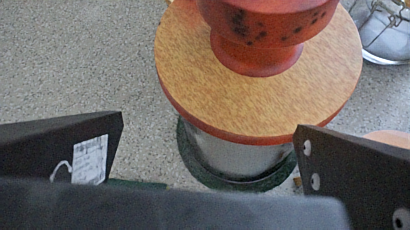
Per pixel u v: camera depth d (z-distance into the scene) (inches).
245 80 6.58
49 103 13.75
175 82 6.67
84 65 14.63
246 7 4.52
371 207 2.87
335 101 6.33
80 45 15.19
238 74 6.65
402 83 13.56
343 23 7.25
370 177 2.92
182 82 6.66
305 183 4.61
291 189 11.65
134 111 13.41
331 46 6.93
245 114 6.26
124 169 12.25
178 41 7.16
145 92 13.83
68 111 13.53
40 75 14.46
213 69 6.74
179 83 6.66
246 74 6.62
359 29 12.87
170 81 6.70
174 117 13.21
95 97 13.81
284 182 11.78
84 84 14.14
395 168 2.57
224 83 6.58
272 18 4.55
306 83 6.51
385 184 2.69
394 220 2.46
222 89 6.52
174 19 7.49
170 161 12.33
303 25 4.81
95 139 3.87
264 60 6.35
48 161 2.70
